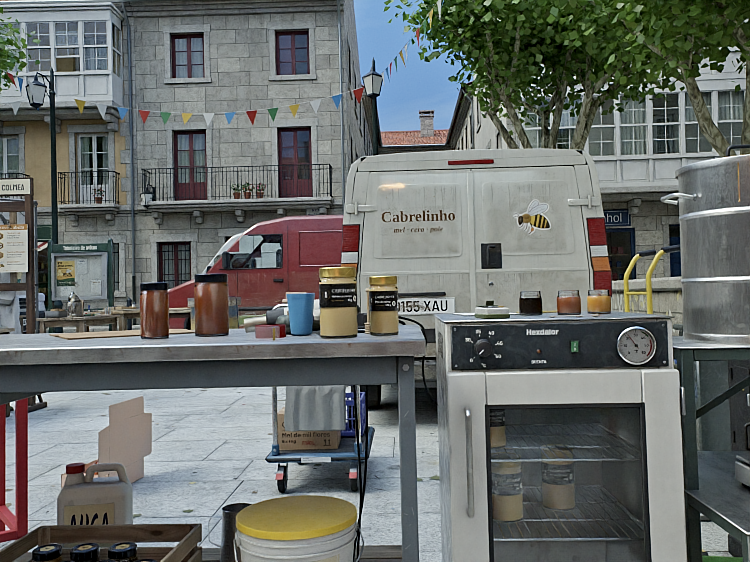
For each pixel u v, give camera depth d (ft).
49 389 4.924
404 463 4.817
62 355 4.833
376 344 4.761
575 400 5.130
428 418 17.554
